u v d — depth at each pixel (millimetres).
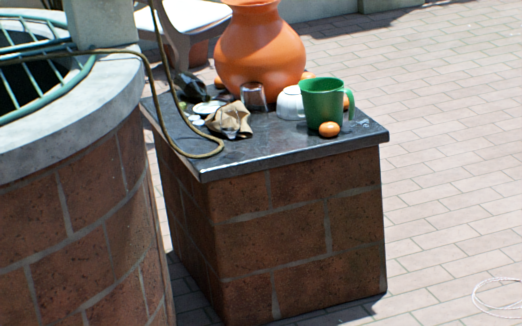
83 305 2527
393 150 4101
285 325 3064
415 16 5615
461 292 3158
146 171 2780
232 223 2882
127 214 2630
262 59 3041
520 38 5190
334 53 5164
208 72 5041
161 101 3230
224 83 3141
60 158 2330
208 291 3143
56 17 3058
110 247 2573
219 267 2934
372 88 4708
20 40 3018
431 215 3606
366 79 4814
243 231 2905
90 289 2535
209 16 4381
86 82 2537
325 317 3087
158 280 2849
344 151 2892
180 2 4566
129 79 2556
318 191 2939
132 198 2653
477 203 3662
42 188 2343
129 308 2683
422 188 3793
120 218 2599
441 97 4559
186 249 3283
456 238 3452
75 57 2668
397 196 3750
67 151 2342
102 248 2545
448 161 3980
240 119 2986
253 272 2974
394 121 4357
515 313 3037
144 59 2676
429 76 4797
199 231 3037
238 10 3033
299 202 2931
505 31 5300
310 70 4970
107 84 2514
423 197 3729
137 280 2707
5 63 2629
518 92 4555
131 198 2647
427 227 3532
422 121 4338
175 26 4294
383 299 3153
